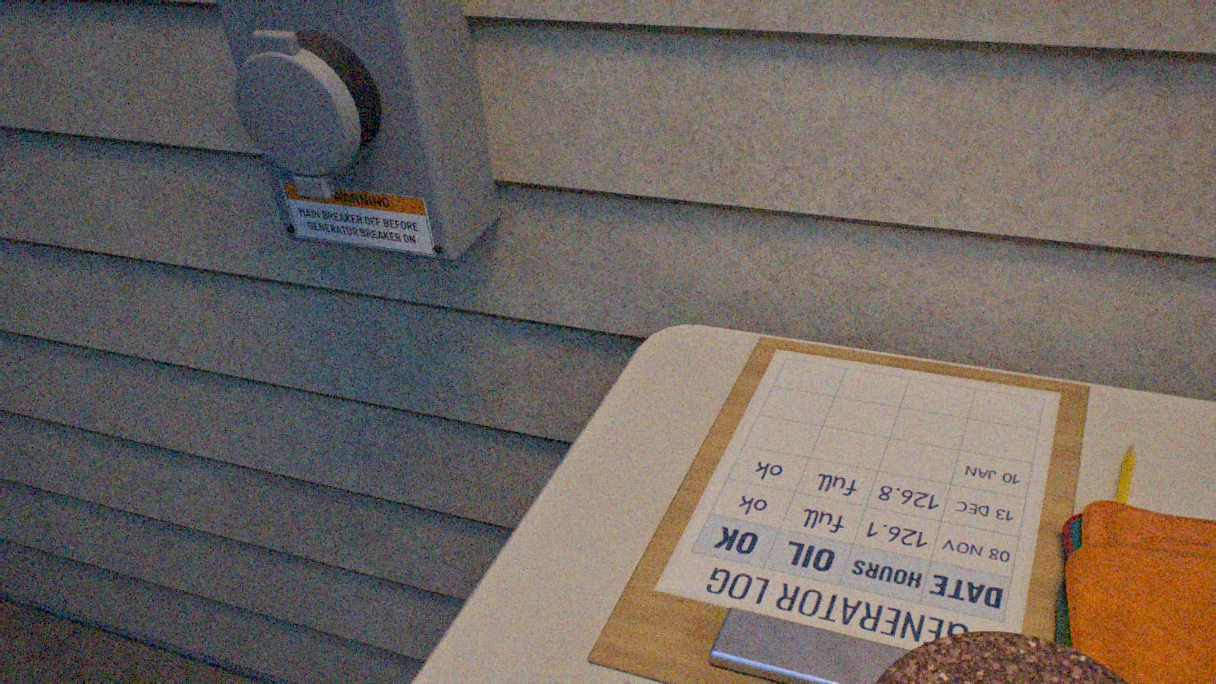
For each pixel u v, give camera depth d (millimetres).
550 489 708
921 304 809
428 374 1052
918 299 808
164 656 1596
